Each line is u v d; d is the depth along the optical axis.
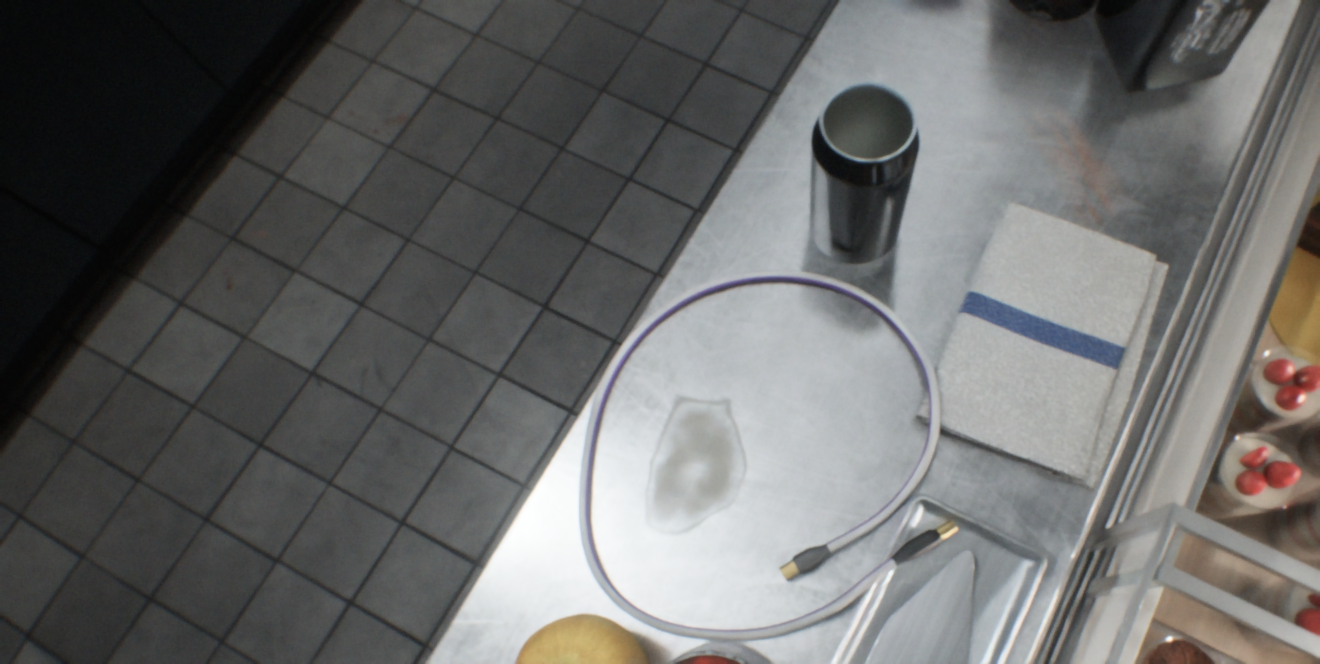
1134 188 0.559
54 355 1.371
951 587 0.470
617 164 1.483
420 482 1.313
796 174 0.560
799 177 0.559
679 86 1.531
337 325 1.389
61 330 1.385
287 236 1.438
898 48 0.590
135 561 1.273
